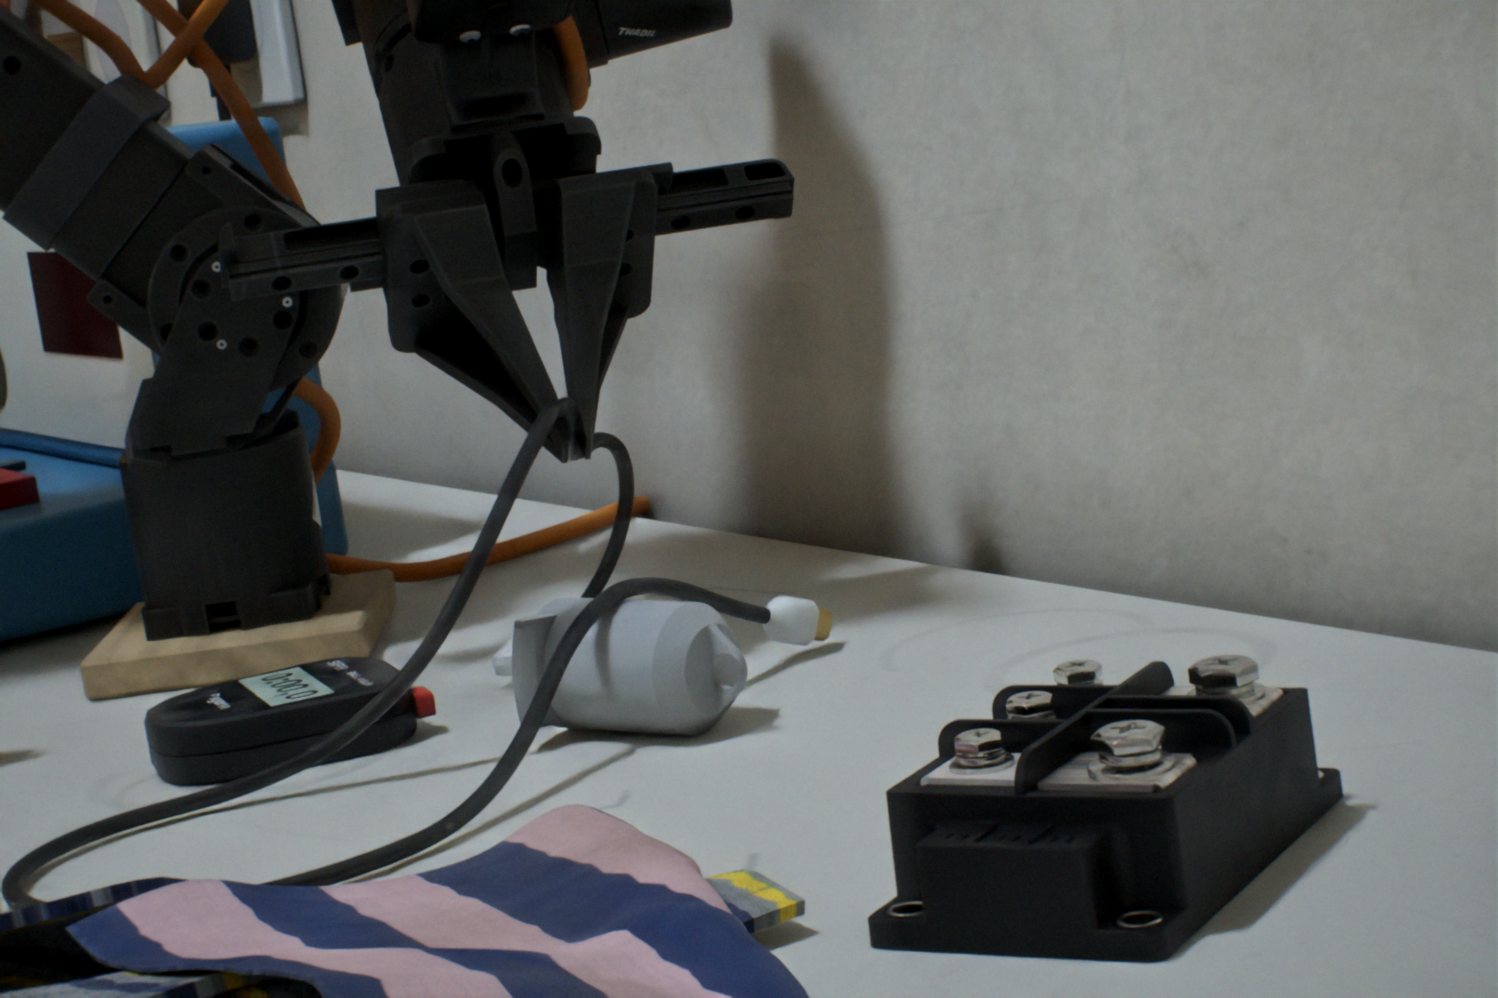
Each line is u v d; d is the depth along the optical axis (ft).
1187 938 1.832
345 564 3.303
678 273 3.488
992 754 1.930
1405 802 2.048
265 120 3.427
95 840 2.419
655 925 1.786
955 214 2.996
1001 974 1.824
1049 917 1.833
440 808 2.398
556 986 1.656
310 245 2.831
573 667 2.522
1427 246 2.439
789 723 2.517
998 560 3.059
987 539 3.068
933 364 3.085
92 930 1.865
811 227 3.226
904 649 2.727
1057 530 2.962
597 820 2.045
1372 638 2.518
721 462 3.496
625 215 2.778
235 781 2.485
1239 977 1.756
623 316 2.908
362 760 2.593
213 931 1.853
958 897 1.864
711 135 3.361
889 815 1.931
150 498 3.016
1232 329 2.672
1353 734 2.236
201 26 3.187
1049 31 2.804
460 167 2.833
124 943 1.844
